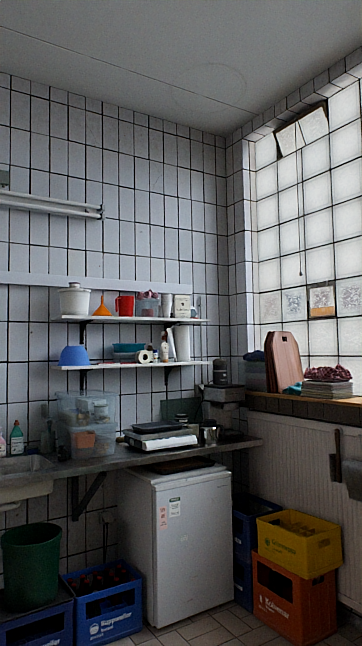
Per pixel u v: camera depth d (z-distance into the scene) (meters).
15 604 2.272
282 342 3.136
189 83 3.032
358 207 2.823
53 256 2.964
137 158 3.351
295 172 3.290
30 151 2.934
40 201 2.895
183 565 2.636
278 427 3.018
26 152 2.918
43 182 2.963
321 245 3.076
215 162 3.744
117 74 2.920
